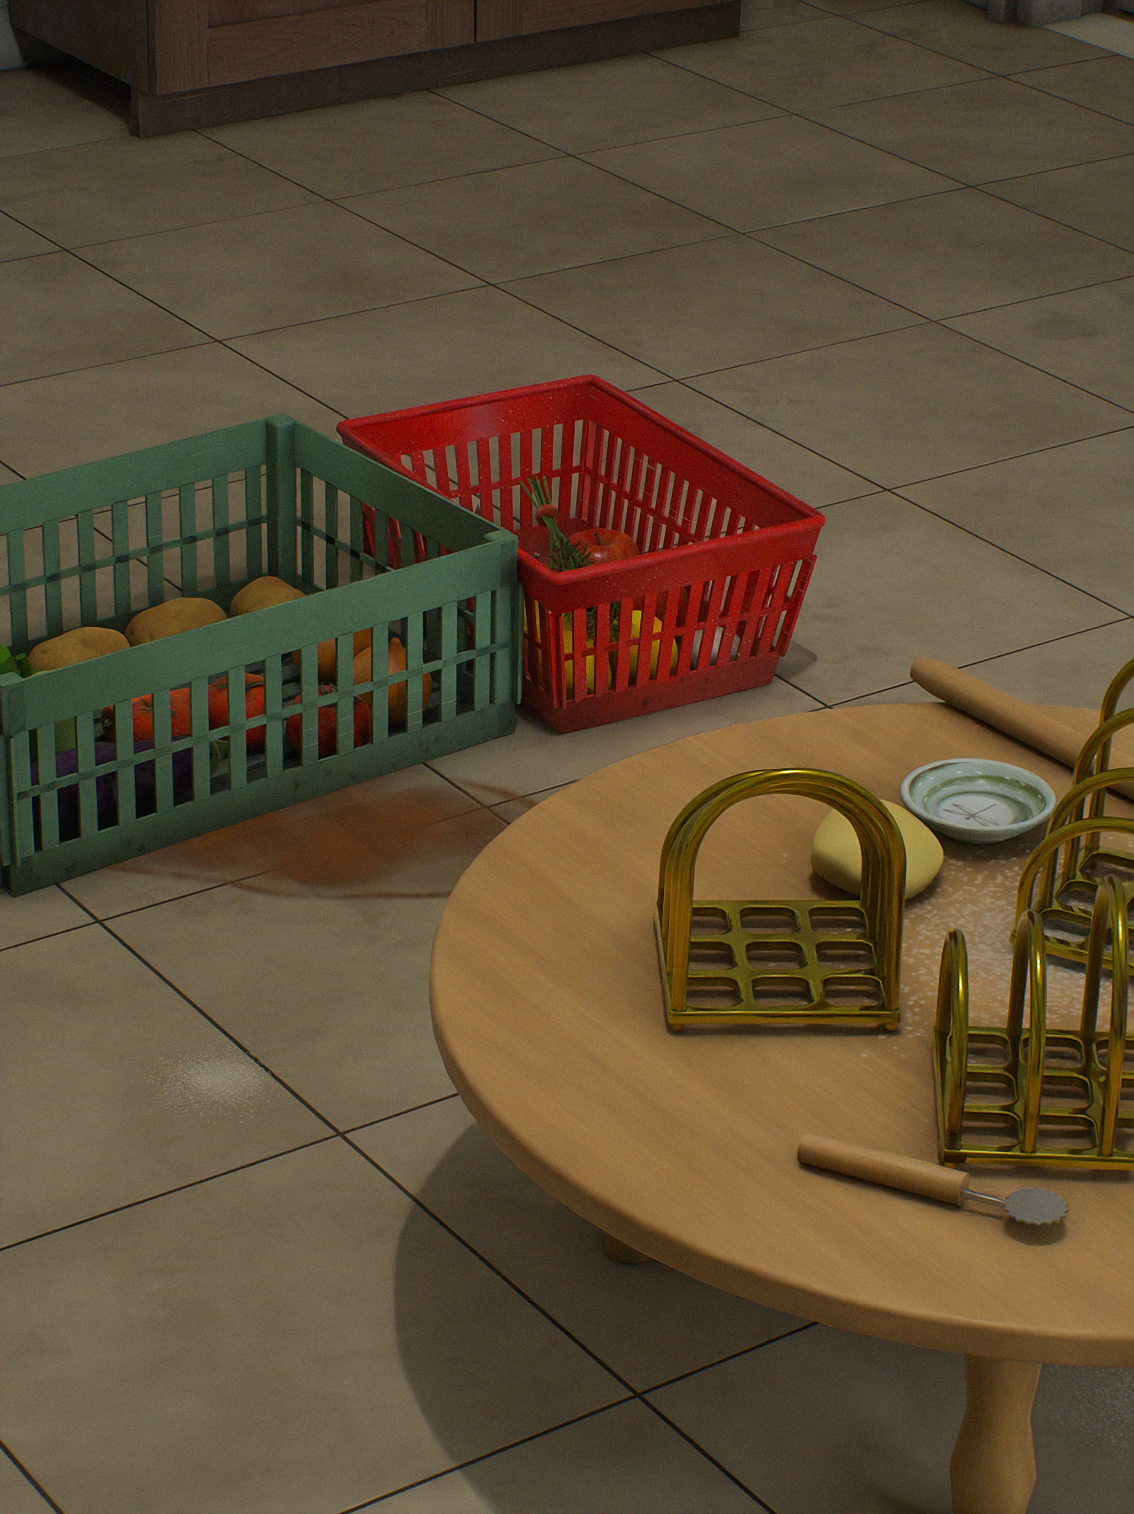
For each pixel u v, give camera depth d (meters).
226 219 4.019
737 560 2.872
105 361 3.610
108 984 2.516
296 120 4.360
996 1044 2.009
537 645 2.856
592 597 2.813
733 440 3.456
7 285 3.807
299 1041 2.453
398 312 3.757
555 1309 2.182
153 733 2.651
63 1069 2.414
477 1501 2.016
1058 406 3.555
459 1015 2.041
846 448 3.444
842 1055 2.011
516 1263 2.224
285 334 3.691
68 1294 2.184
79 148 4.241
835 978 2.061
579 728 2.886
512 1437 2.068
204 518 3.258
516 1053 2.005
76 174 4.152
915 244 3.991
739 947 2.087
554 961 2.097
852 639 3.055
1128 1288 1.815
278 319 3.731
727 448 3.437
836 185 4.175
